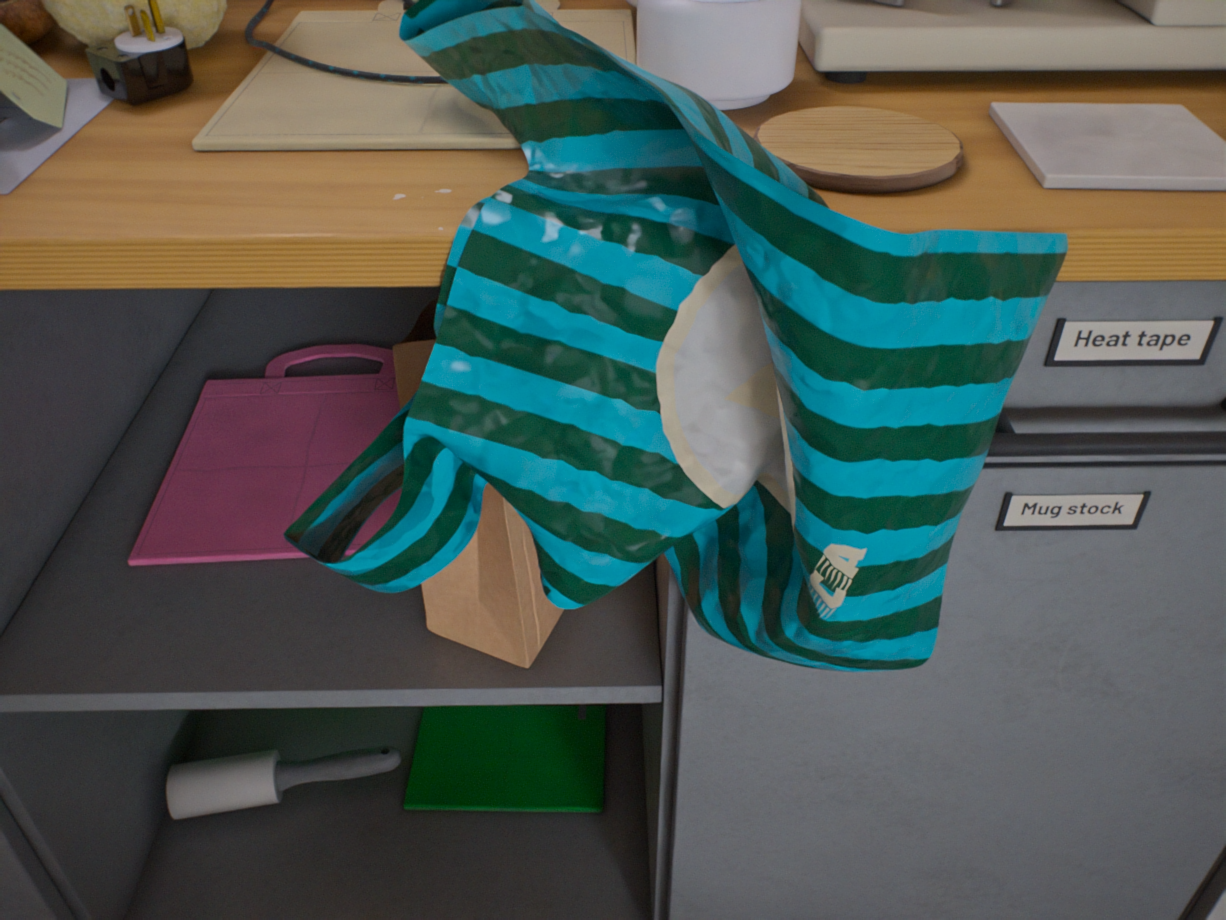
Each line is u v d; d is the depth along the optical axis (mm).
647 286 462
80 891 863
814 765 736
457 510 526
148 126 575
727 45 561
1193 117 567
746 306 471
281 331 1097
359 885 968
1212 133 548
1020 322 446
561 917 943
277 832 1012
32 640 748
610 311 466
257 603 777
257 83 615
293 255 470
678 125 473
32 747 793
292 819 1023
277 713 1127
